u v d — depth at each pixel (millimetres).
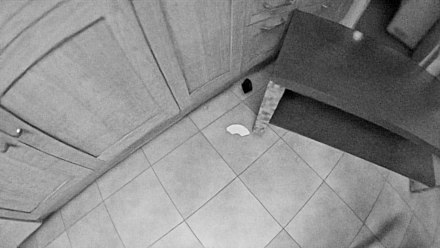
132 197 675
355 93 435
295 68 477
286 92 785
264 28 660
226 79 802
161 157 777
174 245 586
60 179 461
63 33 225
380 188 692
